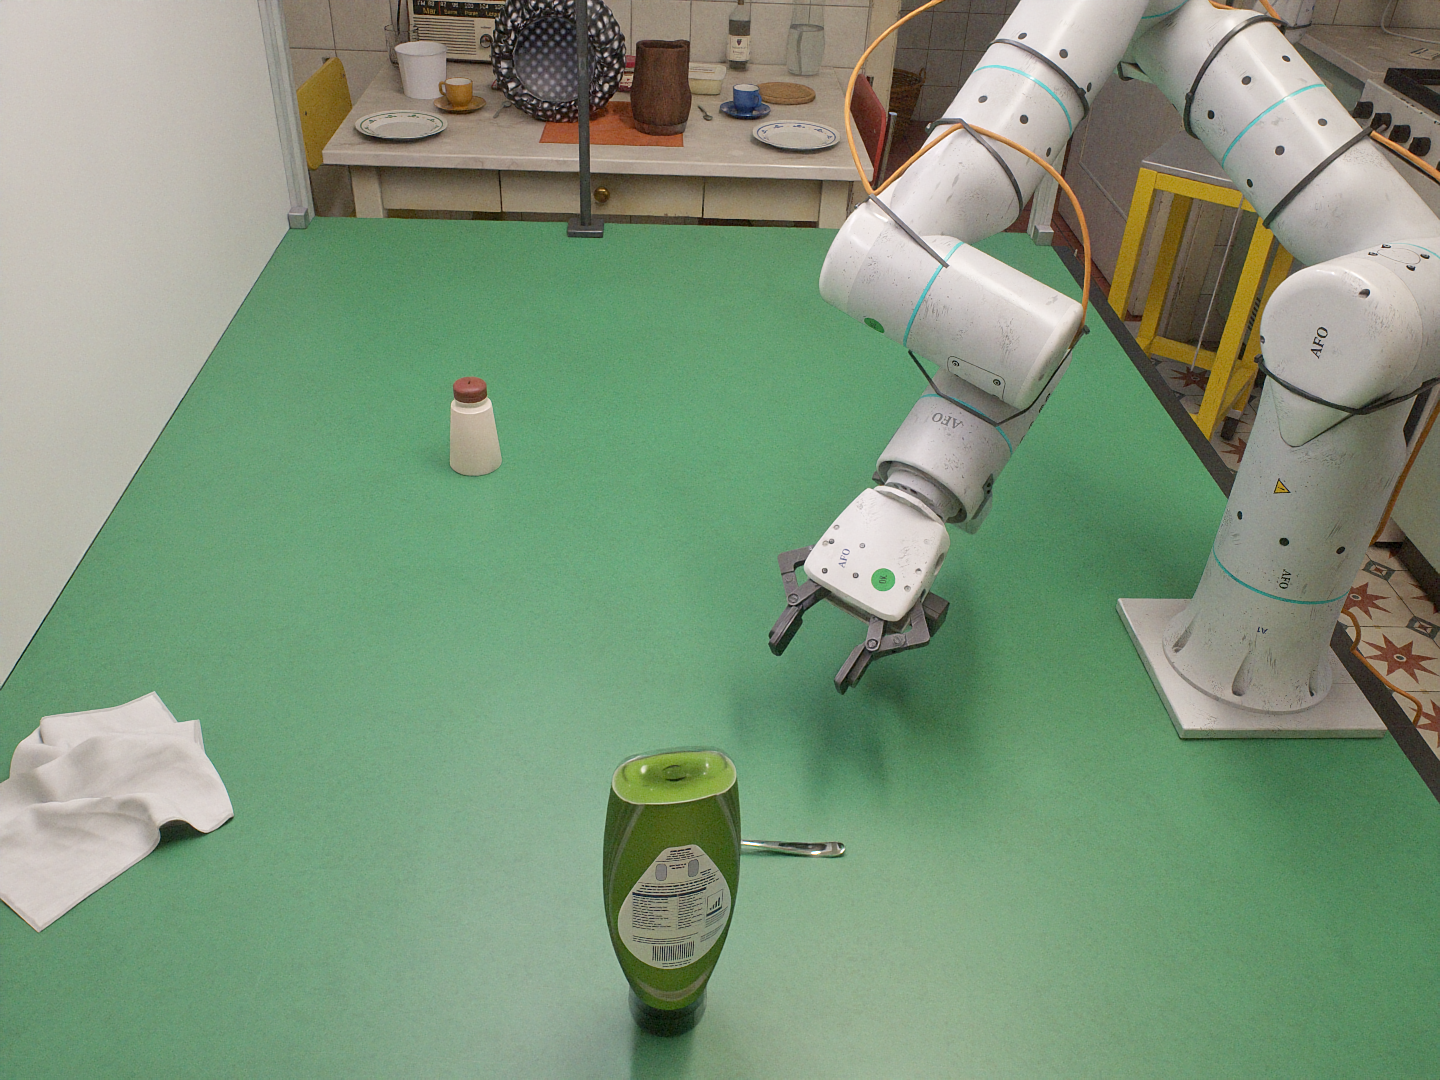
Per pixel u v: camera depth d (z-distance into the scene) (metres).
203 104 1.654
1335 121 1.051
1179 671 1.201
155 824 0.984
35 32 1.194
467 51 3.009
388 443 1.517
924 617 1.049
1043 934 0.964
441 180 2.578
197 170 1.633
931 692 1.188
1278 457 1.057
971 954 0.946
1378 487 1.041
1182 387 3.437
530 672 1.187
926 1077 0.861
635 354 1.740
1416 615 2.625
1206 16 1.111
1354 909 0.996
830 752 1.116
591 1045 0.870
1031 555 1.381
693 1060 0.864
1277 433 1.053
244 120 1.825
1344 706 1.176
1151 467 1.548
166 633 1.211
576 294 1.896
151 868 0.979
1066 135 1.073
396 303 1.843
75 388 1.284
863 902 0.981
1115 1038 0.892
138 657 1.181
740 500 1.447
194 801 1.033
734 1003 0.902
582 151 2.020
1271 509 1.078
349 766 1.077
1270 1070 0.877
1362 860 1.039
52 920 0.934
